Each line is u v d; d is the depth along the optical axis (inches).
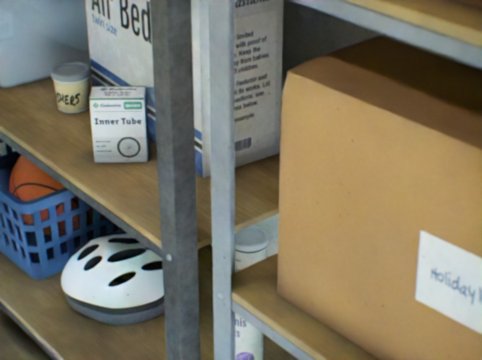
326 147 40.36
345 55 42.35
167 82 45.41
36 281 76.88
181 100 46.16
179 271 50.63
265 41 55.95
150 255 72.16
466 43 30.64
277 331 44.79
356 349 43.00
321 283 43.67
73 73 64.66
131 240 73.88
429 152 35.97
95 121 57.71
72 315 72.86
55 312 73.19
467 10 32.04
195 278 51.67
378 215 39.26
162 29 44.31
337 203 40.99
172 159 47.28
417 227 37.76
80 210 76.58
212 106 43.04
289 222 44.02
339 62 41.60
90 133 62.88
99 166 58.71
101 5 62.72
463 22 30.94
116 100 57.08
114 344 69.75
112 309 71.08
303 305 45.29
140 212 53.76
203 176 57.39
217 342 49.47
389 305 40.56
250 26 54.84
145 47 59.04
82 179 57.21
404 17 32.38
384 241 39.49
